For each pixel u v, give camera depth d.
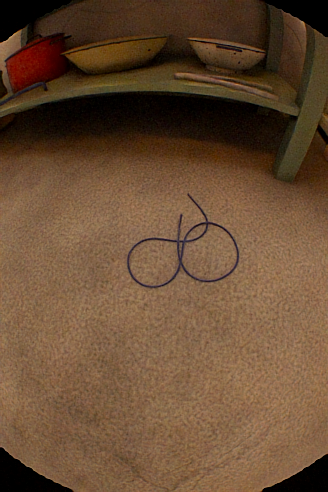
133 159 0.566
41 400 0.263
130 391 0.288
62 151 0.613
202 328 0.342
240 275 0.389
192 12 0.430
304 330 0.327
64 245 0.427
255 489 0.127
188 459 0.217
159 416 0.265
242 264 0.401
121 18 0.475
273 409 0.257
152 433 0.248
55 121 0.755
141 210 0.470
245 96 0.361
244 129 0.665
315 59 0.209
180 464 0.211
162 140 0.615
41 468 0.151
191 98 0.811
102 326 0.344
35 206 0.490
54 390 0.278
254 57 0.365
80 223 0.456
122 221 0.456
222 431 0.245
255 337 0.329
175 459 0.218
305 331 0.325
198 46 0.380
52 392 0.275
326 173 0.561
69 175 0.544
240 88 0.363
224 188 0.504
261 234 0.435
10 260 0.409
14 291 0.371
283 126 0.708
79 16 0.419
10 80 0.441
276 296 0.365
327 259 0.400
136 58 0.425
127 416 0.264
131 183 0.515
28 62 0.394
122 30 0.540
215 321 0.347
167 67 0.471
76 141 0.639
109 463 0.207
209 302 0.365
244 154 0.581
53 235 0.441
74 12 0.378
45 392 0.273
